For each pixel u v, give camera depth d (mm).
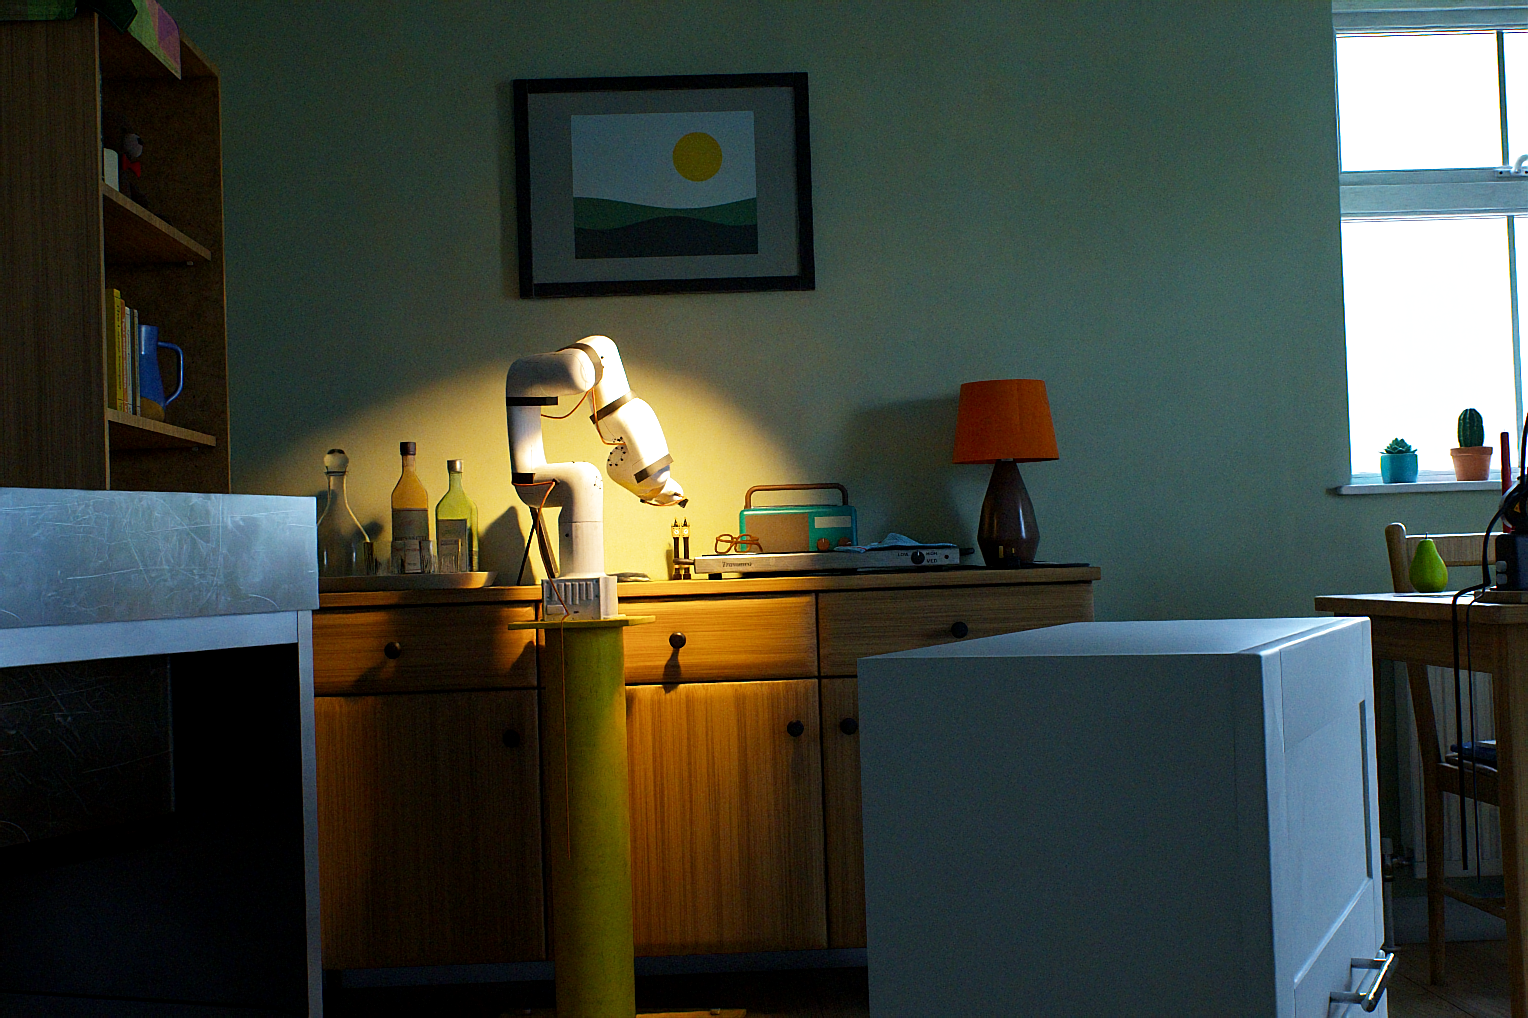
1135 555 4173
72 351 2868
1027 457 3936
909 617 3699
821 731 3707
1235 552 4180
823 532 4005
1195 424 4185
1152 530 4176
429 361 4132
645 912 3666
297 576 2406
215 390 3630
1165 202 4197
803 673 3693
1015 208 4185
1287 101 4213
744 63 4174
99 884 2557
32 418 2863
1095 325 4184
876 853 1715
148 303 3630
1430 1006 3589
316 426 4120
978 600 3705
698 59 4171
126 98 3640
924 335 4171
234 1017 2474
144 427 3154
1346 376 4200
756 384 4155
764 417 4154
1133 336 4186
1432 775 3713
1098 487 4174
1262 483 4187
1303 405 4195
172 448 3624
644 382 4147
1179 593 4174
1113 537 4172
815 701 3692
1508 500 2988
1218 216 4200
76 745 2192
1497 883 4179
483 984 4066
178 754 2513
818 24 4182
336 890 3647
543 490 3540
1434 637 3217
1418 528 4196
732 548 4143
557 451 4136
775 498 4149
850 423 4160
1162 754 1617
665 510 4141
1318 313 4202
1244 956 1587
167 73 3608
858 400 4162
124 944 2540
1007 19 4196
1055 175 4190
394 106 4145
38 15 2875
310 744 2426
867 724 1719
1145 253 4192
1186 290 4193
